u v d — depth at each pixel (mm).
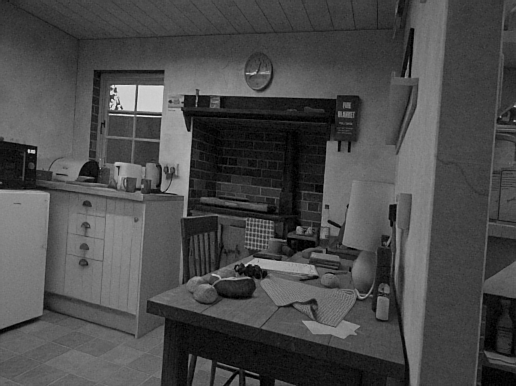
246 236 3091
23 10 3195
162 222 3042
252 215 3156
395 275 1617
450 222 659
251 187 3776
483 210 642
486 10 642
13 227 2660
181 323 1033
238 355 989
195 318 965
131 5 2869
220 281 1120
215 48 3259
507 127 2640
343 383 896
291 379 939
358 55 2846
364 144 2827
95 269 2959
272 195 3700
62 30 3570
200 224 1975
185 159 3353
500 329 2352
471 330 647
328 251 2301
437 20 767
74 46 3736
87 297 2985
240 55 3178
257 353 970
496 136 1095
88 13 3108
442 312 662
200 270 1967
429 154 738
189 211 3400
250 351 977
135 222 2800
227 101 3200
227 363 999
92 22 3291
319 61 2947
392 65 2762
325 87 2930
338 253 2279
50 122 3531
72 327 2901
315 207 3553
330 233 2909
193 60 3332
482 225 642
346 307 1143
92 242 2971
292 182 3503
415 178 1003
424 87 938
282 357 948
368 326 1005
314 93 2959
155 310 1007
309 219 3572
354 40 2857
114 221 2902
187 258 1823
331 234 2906
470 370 647
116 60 3621
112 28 3378
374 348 861
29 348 2503
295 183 3621
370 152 2811
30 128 3337
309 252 1922
